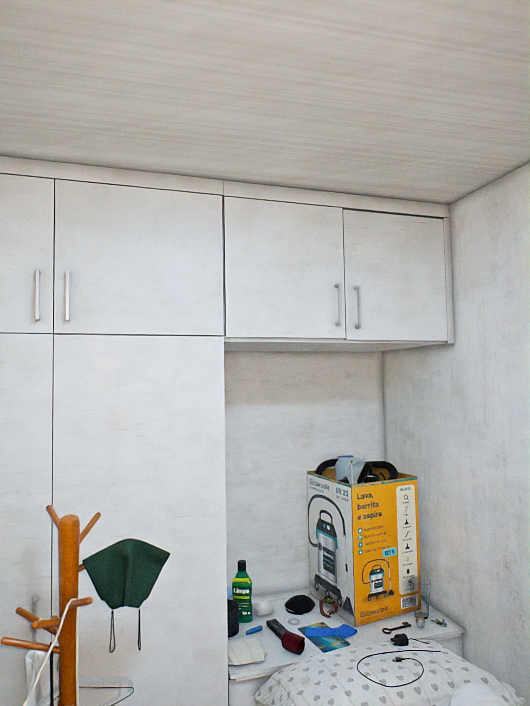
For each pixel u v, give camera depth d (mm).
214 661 1694
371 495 2095
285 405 2436
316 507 2300
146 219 1711
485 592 1895
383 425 2592
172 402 1702
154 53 1106
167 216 1734
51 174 1627
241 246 1809
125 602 1276
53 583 1559
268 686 1707
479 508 1926
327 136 1495
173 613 1662
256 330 1807
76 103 1298
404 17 1008
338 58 1133
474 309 1953
